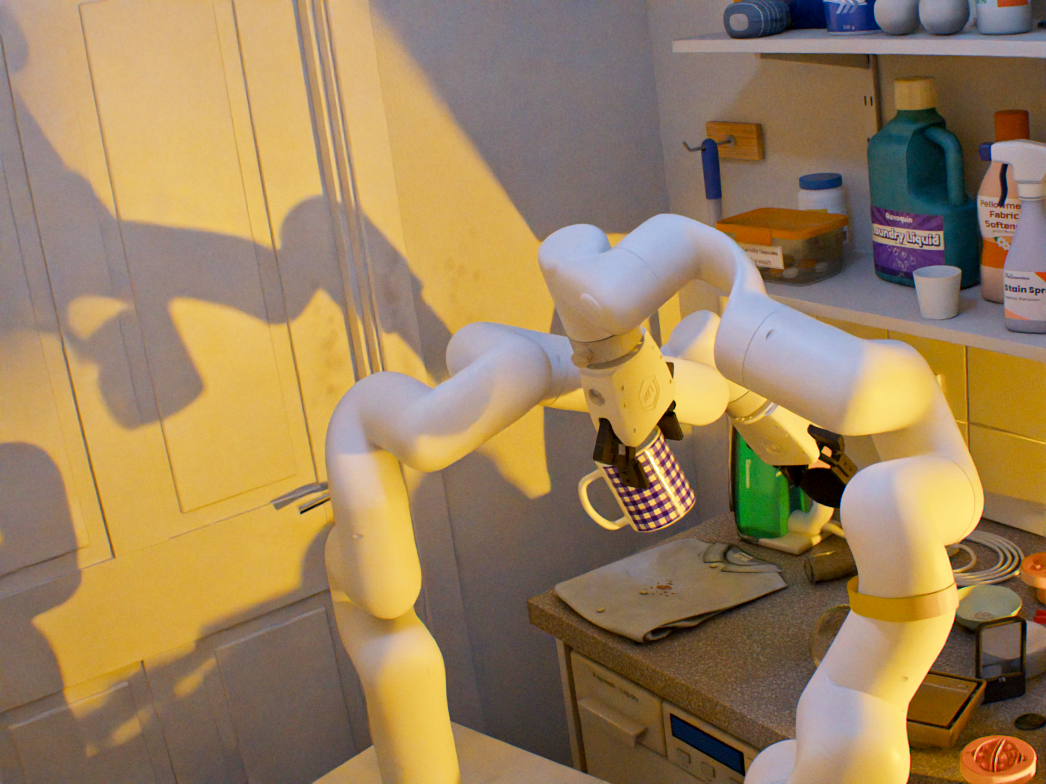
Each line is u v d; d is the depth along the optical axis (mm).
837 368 1155
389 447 1456
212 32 1988
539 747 2528
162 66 1953
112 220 1959
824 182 2030
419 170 2166
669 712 1845
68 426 1975
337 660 2318
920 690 1550
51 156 1880
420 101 2144
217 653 2177
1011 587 1834
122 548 2048
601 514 2511
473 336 1513
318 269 2159
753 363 1206
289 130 2087
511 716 2475
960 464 1196
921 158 1817
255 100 2045
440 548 2302
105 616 2049
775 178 2229
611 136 2372
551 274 1371
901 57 1940
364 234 2117
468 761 1833
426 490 2265
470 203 2231
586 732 2064
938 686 1552
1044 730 1500
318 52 2055
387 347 2174
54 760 2038
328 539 1614
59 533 1987
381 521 1496
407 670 1535
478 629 2396
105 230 1956
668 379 1506
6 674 1969
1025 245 1587
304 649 2270
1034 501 1957
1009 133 1671
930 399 1216
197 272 2045
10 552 1947
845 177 2101
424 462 1437
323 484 2233
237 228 2070
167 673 2127
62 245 1914
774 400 1213
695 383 1598
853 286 1913
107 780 2097
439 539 2297
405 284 2172
